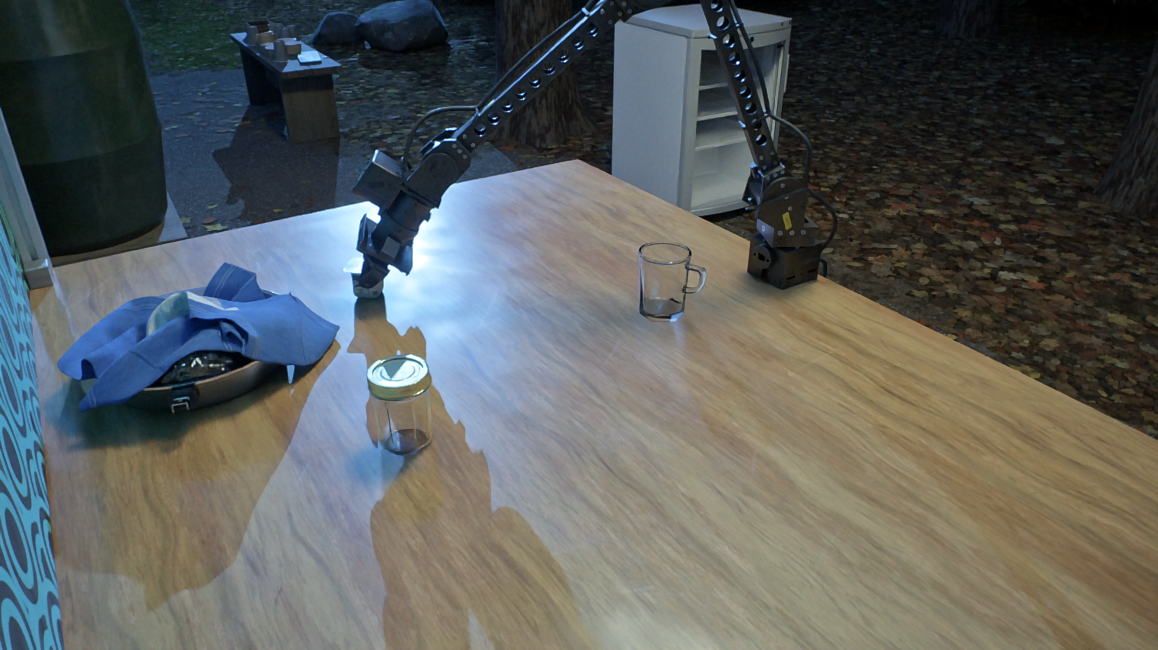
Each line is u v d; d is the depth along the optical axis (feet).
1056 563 2.612
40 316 4.122
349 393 3.502
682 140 11.189
